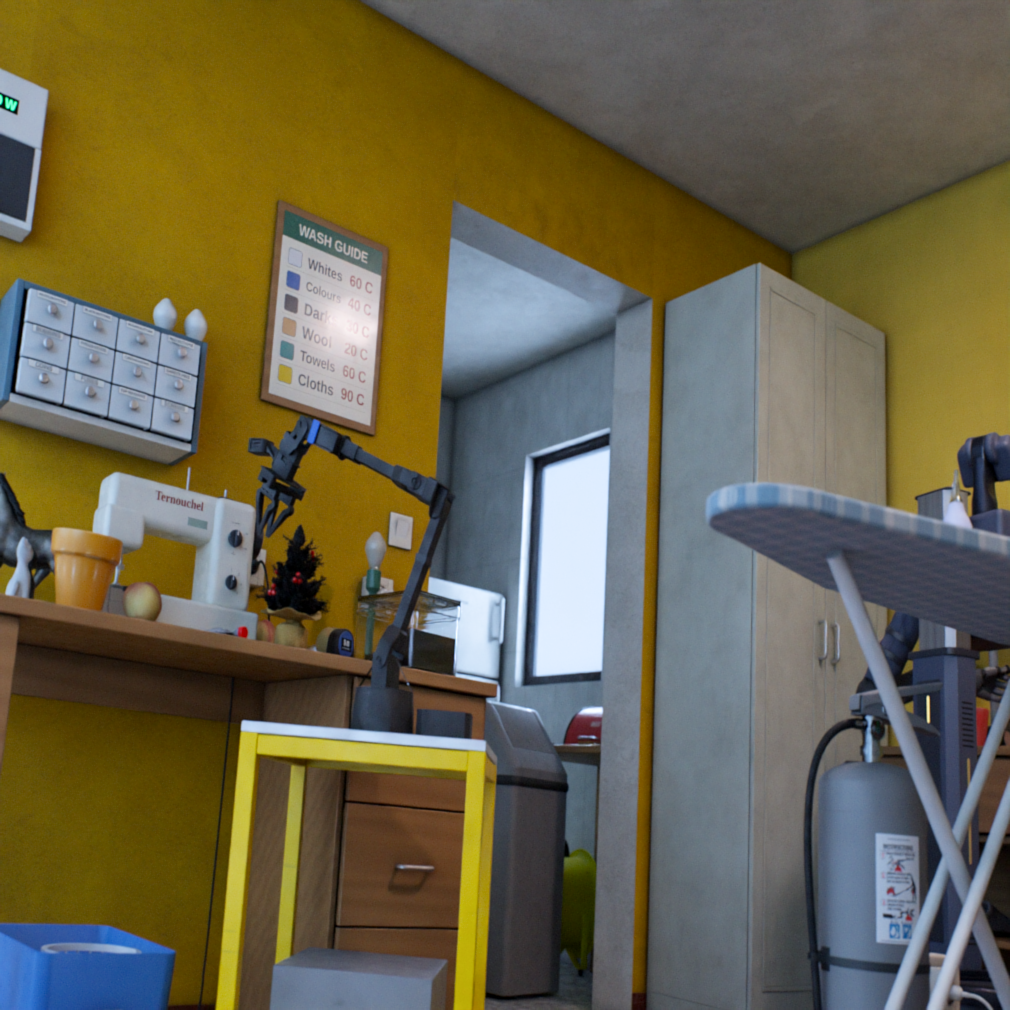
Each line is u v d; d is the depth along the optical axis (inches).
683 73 146.81
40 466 109.14
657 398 164.70
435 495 93.18
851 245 179.19
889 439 168.24
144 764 112.42
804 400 156.15
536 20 139.52
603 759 160.46
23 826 104.81
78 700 105.38
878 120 152.76
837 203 173.06
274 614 104.22
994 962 74.76
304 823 106.25
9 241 109.52
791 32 137.76
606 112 156.10
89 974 80.96
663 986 148.34
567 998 165.04
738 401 152.60
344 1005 82.31
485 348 236.99
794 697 148.05
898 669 130.00
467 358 242.90
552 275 162.00
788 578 149.86
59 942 95.90
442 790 108.14
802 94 148.86
